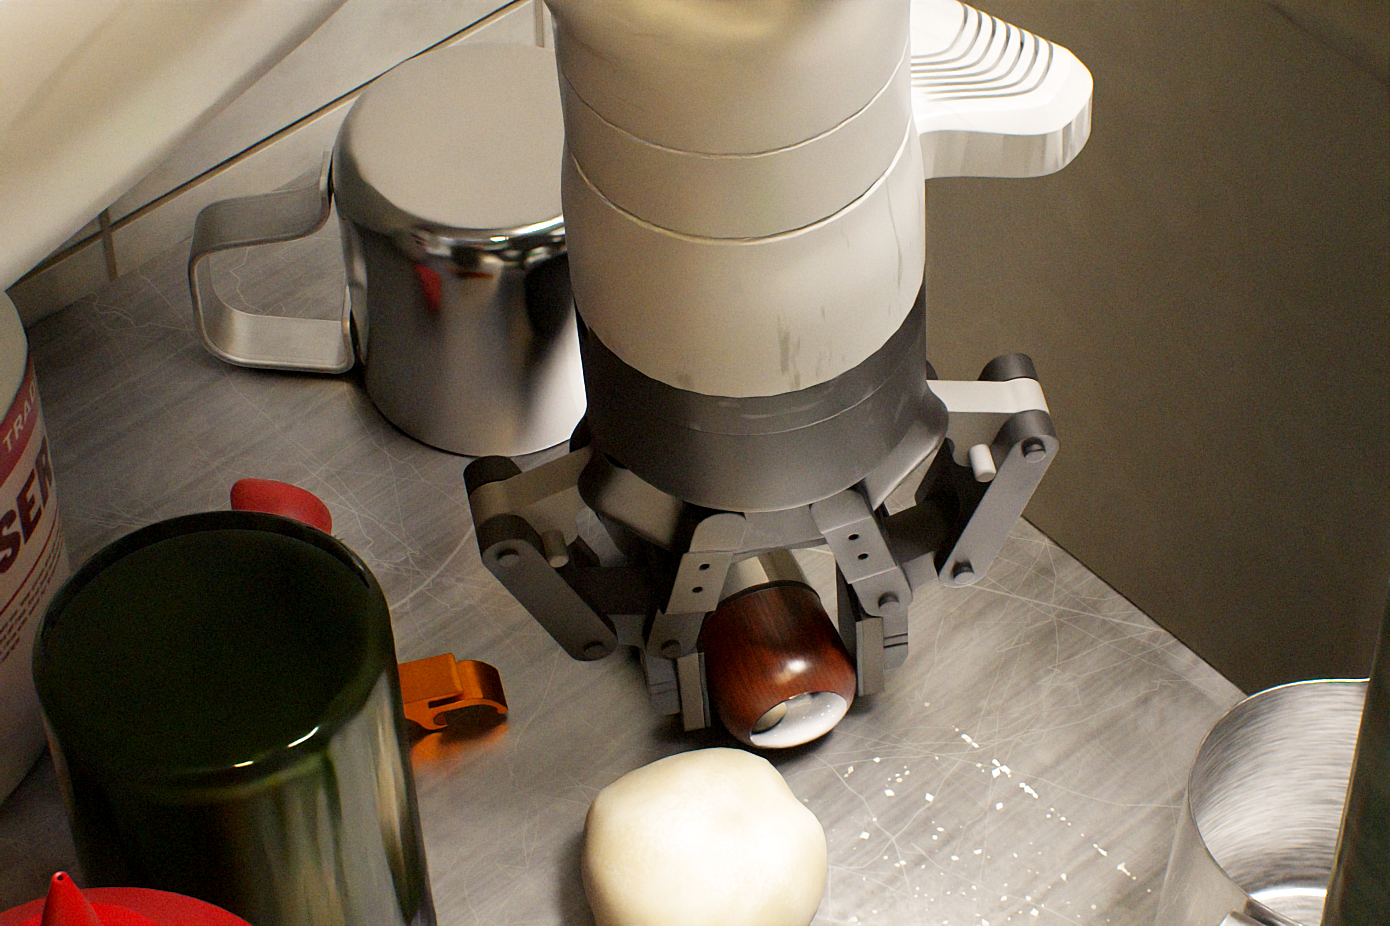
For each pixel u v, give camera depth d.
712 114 0.755
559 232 0.989
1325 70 1.068
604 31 0.748
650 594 0.941
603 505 0.890
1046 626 1.007
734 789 0.929
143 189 1.086
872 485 0.905
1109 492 1.257
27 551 0.929
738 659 0.958
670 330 0.810
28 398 0.910
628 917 0.916
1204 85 1.112
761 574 0.969
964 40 0.852
